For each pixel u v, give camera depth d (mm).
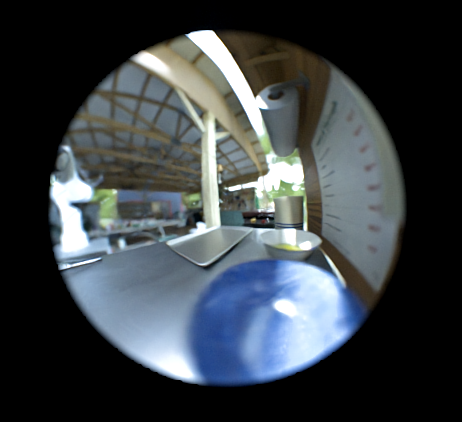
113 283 90
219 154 3699
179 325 61
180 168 3103
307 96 100
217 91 1299
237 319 70
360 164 52
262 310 79
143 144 2565
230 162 3940
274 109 141
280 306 78
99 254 221
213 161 1107
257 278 110
